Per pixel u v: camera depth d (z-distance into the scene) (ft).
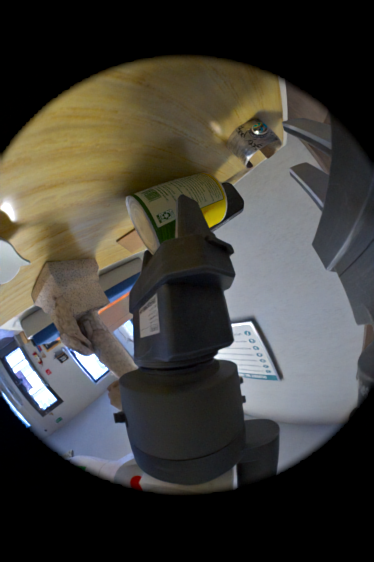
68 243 0.402
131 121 0.169
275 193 0.768
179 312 0.208
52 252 0.366
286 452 1.054
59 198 0.228
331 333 0.823
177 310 0.209
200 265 0.206
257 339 1.398
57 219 0.277
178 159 0.374
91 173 0.238
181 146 0.319
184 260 0.215
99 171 0.249
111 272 1.035
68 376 7.421
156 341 0.220
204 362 0.243
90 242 0.508
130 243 0.792
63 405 5.794
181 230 0.269
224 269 0.229
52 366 6.890
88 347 0.467
